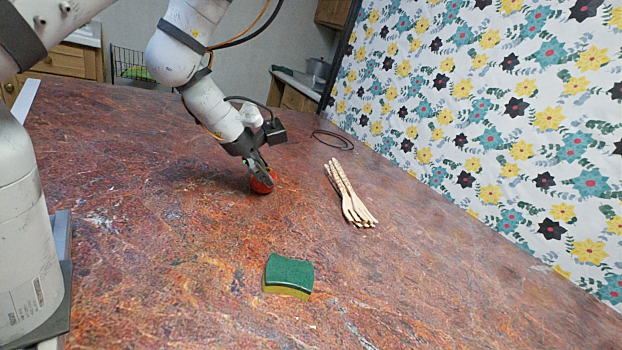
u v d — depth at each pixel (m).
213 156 0.758
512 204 0.905
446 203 1.027
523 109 0.865
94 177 0.529
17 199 0.199
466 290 0.597
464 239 0.812
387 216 0.781
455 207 1.021
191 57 0.400
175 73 0.397
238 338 0.352
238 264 0.457
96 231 0.424
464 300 0.565
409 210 0.865
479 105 0.965
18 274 0.221
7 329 0.235
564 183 0.798
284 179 0.775
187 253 0.443
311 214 0.662
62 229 0.364
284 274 0.436
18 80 1.191
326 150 1.113
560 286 0.750
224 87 2.292
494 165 0.939
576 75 0.764
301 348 0.367
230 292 0.407
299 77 2.120
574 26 0.761
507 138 0.904
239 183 0.680
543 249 0.847
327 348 0.379
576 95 0.766
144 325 0.330
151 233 0.455
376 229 0.699
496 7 0.905
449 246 0.745
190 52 0.396
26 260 0.223
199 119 0.489
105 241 0.414
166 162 0.656
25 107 0.672
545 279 0.757
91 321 0.316
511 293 0.643
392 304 0.491
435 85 1.086
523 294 0.656
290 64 2.511
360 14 1.368
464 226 0.895
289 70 2.373
